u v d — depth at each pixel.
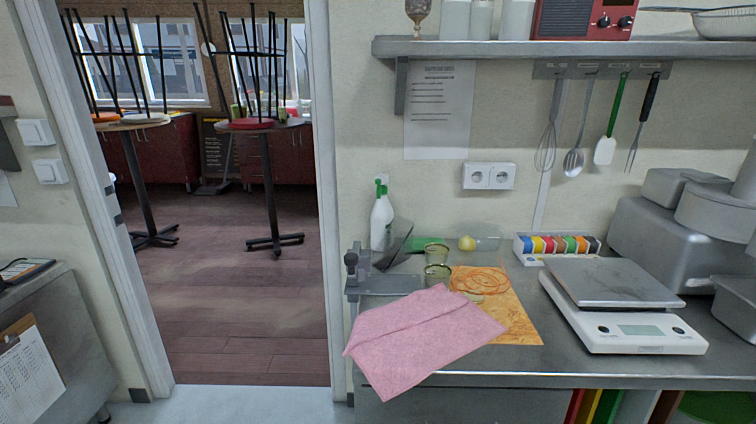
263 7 3.804
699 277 0.879
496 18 0.971
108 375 1.459
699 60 1.003
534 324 0.825
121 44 2.611
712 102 1.048
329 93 1.079
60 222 1.249
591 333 0.734
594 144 1.104
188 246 3.000
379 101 1.065
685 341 0.715
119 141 3.940
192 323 2.103
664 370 0.701
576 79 1.030
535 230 1.223
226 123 2.394
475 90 1.047
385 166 1.145
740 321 0.778
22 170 1.174
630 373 0.694
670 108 1.057
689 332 0.738
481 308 0.877
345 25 0.985
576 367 0.707
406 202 1.194
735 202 0.787
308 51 1.033
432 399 0.758
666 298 0.782
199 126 4.239
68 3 3.825
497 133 1.096
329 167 1.173
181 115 3.952
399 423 0.791
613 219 1.124
